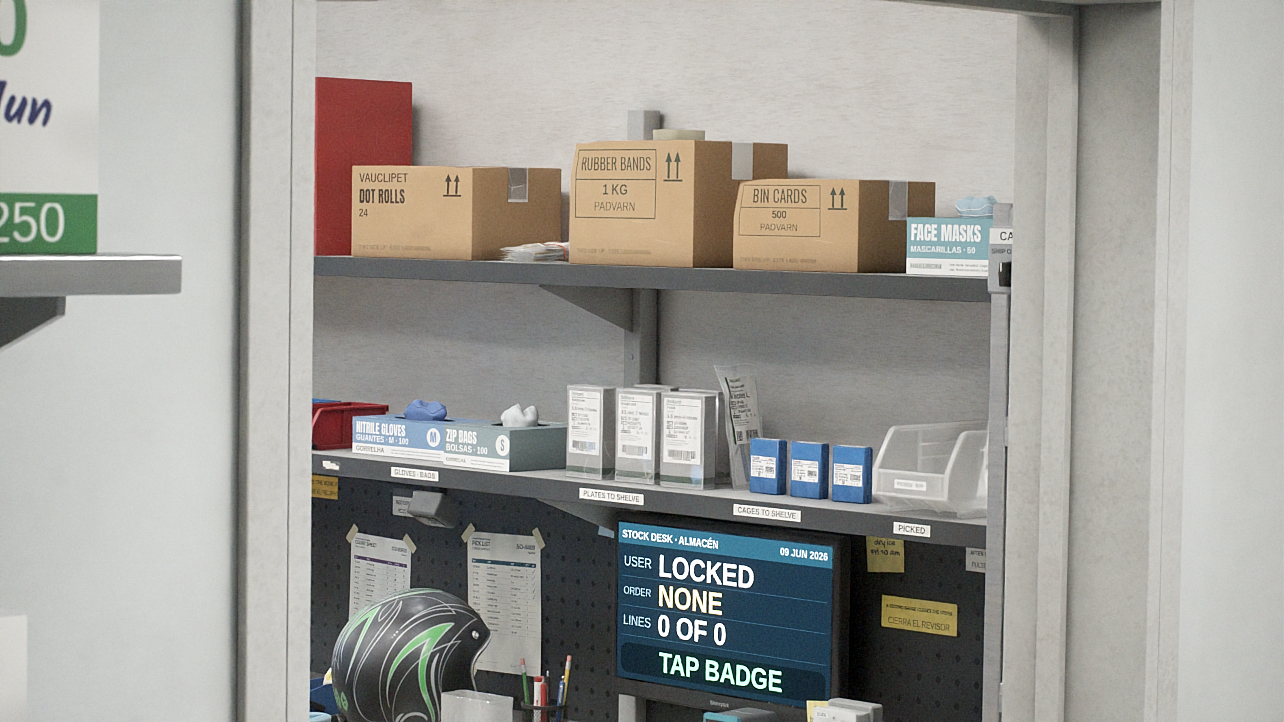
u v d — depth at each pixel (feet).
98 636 6.377
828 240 14.254
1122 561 9.334
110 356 6.366
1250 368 9.720
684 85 16.080
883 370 15.149
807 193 14.325
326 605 18.226
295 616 6.729
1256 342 9.739
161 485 6.483
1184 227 9.323
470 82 17.287
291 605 6.719
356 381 18.081
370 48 17.908
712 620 15.566
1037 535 9.565
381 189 16.469
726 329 15.909
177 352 6.498
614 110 16.461
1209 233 9.502
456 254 16.075
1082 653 9.451
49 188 5.041
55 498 6.279
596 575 16.556
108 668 6.400
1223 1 9.501
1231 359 9.632
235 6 6.571
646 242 15.042
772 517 14.382
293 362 6.690
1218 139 9.515
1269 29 9.711
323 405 17.492
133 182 6.389
